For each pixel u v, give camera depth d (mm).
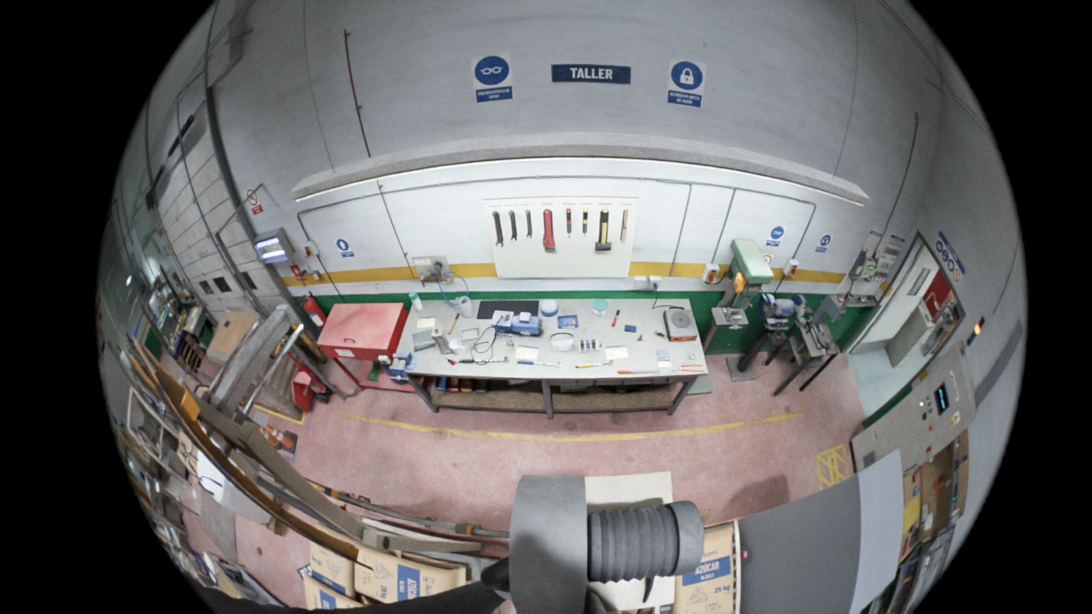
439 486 2476
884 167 1337
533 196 1946
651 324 2476
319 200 1844
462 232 2158
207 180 1271
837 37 713
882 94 855
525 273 2425
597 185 1884
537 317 2379
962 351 785
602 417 2926
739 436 2683
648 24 1085
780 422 2710
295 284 2523
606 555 453
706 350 3235
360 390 3079
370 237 2153
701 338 3068
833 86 1046
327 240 2141
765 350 3269
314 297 2669
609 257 2294
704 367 2211
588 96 1451
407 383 3013
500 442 2781
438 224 2099
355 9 817
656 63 1265
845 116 1179
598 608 394
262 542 1504
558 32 1160
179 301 2678
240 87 833
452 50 1202
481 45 1199
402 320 2643
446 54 1216
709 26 1024
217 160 1164
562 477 584
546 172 1822
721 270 2374
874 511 609
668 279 2470
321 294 2640
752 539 1499
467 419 2924
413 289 2591
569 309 2590
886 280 2235
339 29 894
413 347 2364
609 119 1552
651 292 2586
